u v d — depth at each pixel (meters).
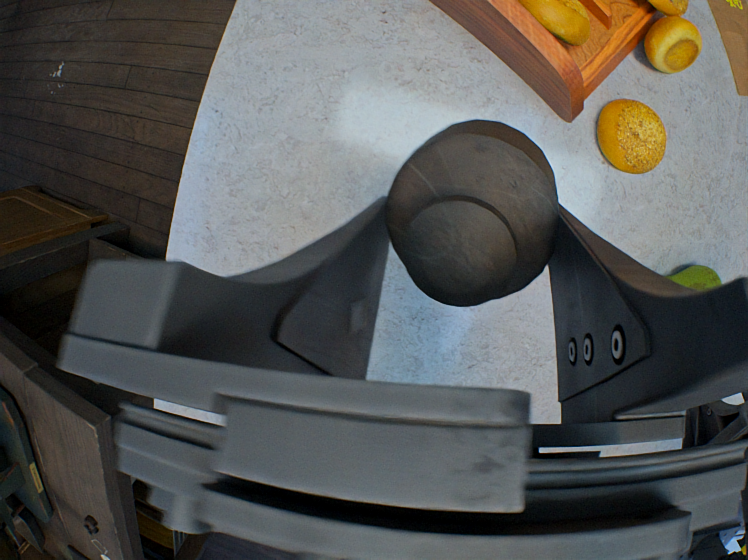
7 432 0.422
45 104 1.111
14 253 0.736
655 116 0.288
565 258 0.115
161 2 0.980
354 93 0.347
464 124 0.139
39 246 0.826
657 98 0.308
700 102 0.299
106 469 0.450
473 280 0.107
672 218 0.338
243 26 0.336
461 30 0.319
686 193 0.329
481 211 0.101
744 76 0.273
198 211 0.392
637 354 0.062
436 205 0.105
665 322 0.053
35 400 0.425
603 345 0.081
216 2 0.974
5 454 0.449
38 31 1.022
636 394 0.063
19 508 0.450
